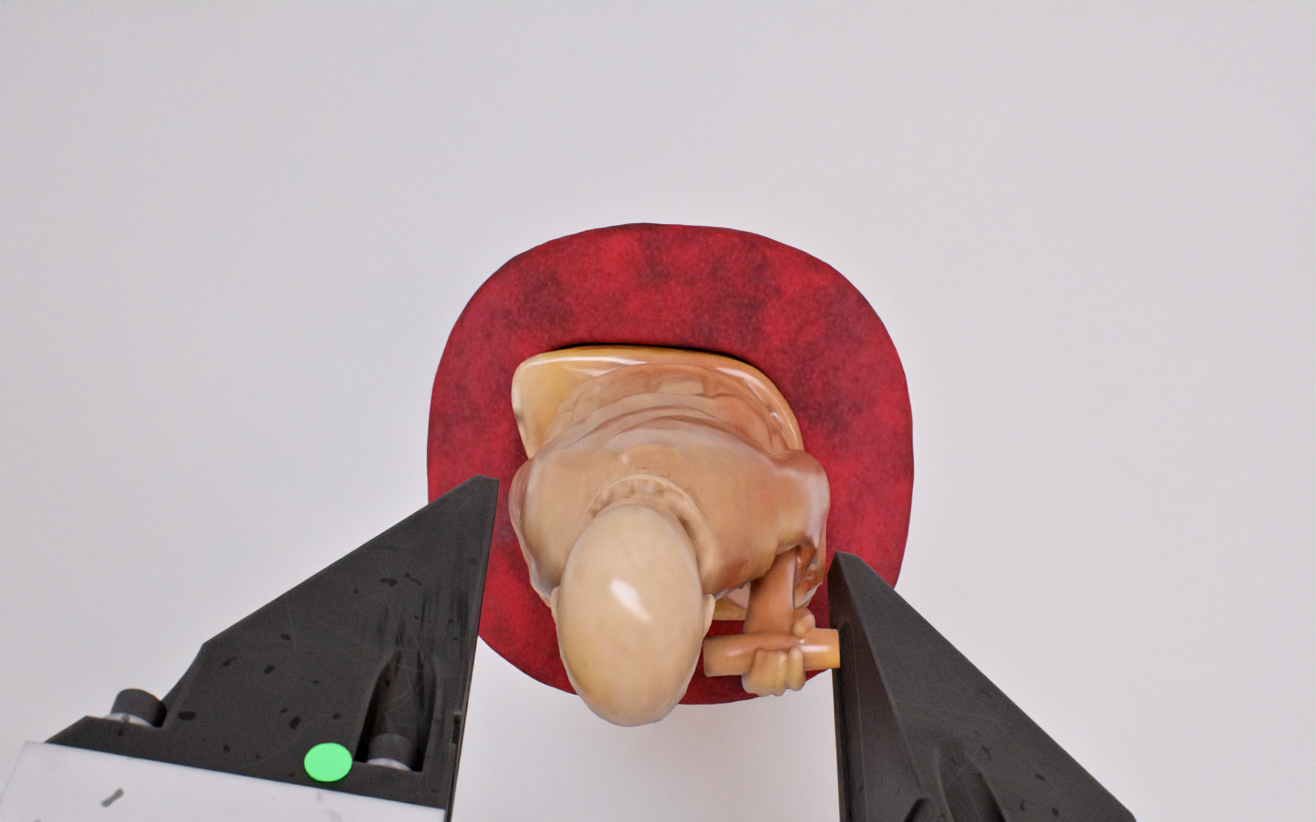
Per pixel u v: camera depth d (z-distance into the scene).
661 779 0.367
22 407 0.398
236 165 0.424
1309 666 0.379
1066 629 0.381
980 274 0.415
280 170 0.424
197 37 0.438
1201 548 0.389
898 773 0.136
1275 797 0.367
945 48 0.441
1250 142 0.431
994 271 0.416
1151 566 0.387
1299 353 0.409
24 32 0.438
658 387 0.185
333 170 0.424
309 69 0.435
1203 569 0.387
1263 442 0.399
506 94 0.433
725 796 0.366
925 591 0.384
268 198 0.420
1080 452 0.398
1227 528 0.391
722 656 0.145
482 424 0.214
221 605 0.380
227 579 0.382
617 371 0.198
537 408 0.202
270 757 0.108
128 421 0.397
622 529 0.119
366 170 0.424
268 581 0.382
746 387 0.200
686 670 0.120
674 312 0.213
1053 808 0.132
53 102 0.430
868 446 0.215
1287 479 0.396
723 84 0.435
